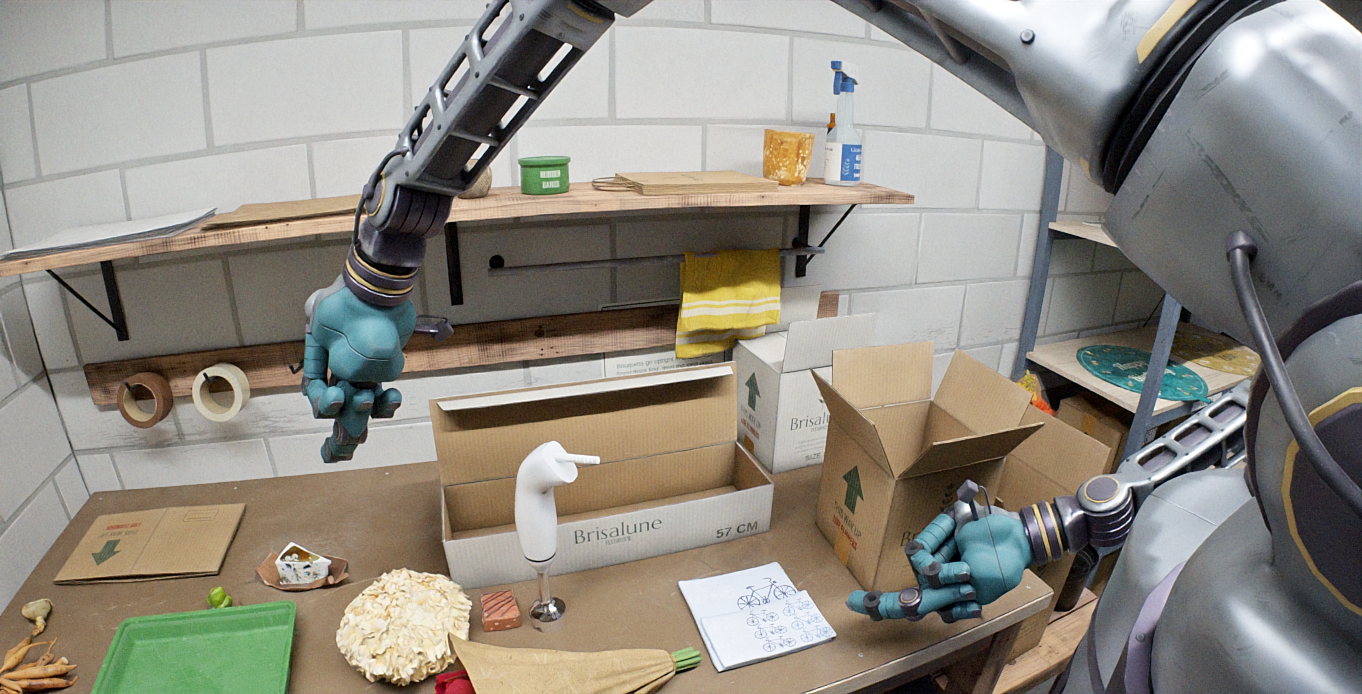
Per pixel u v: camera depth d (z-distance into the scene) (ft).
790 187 3.877
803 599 3.023
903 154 4.734
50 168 2.867
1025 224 5.395
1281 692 0.455
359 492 3.922
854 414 2.917
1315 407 0.410
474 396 3.424
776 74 4.212
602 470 3.767
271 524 3.502
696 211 4.375
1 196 2.758
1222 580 0.588
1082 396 5.647
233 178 3.336
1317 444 0.382
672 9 3.849
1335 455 0.386
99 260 2.507
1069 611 4.564
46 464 3.096
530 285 4.184
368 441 4.170
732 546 3.543
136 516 3.297
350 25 3.282
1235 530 0.671
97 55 2.776
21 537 2.704
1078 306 6.030
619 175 3.903
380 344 2.113
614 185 3.555
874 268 4.997
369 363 2.117
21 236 2.906
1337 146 0.357
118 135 2.986
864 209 4.794
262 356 3.680
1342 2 4.941
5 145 2.695
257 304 3.630
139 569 2.840
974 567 2.365
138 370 3.407
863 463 3.120
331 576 3.008
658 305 4.505
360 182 3.614
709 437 3.948
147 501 3.552
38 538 2.873
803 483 4.160
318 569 3.031
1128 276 6.204
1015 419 2.983
